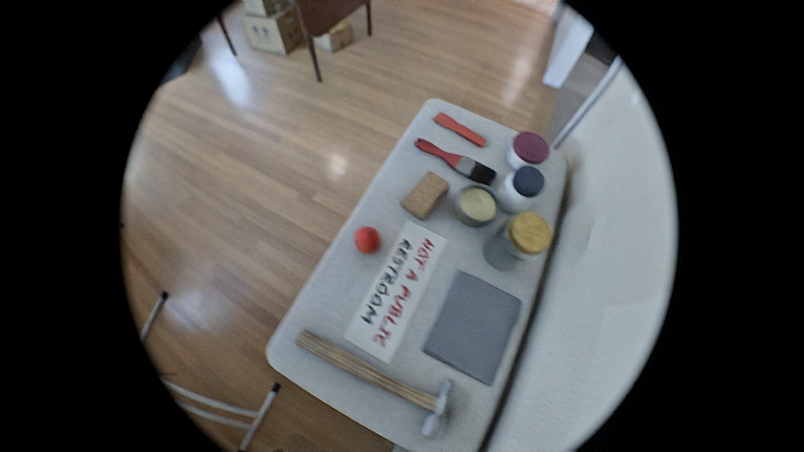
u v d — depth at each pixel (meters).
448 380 0.429
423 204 0.542
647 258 0.277
